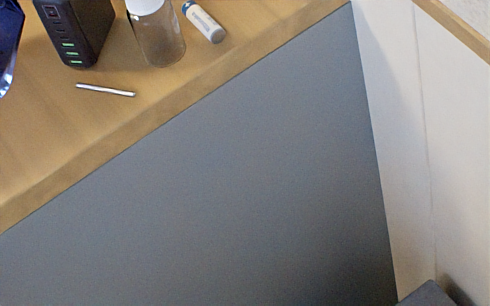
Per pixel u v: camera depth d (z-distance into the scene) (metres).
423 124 0.909
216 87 0.855
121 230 0.903
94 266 0.913
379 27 0.866
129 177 0.863
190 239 0.972
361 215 1.134
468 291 1.065
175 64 0.842
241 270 1.061
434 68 0.817
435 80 0.829
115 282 0.947
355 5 0.883
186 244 0.974
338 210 1.098
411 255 1.170
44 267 0.873
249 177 0.964
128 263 0.940
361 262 1.206
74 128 0.824
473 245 0.973
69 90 0.850
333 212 1.094
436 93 0.843
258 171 0.966
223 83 0.858
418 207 1.051
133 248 0.929
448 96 0.825
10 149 0.826
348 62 0.940
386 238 1.204
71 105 0.840
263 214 1.018
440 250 1.069
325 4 0.868
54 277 0.889
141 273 0.961
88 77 0.854
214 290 1.055
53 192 0.820
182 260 0.987
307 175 1.019
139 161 0.858
